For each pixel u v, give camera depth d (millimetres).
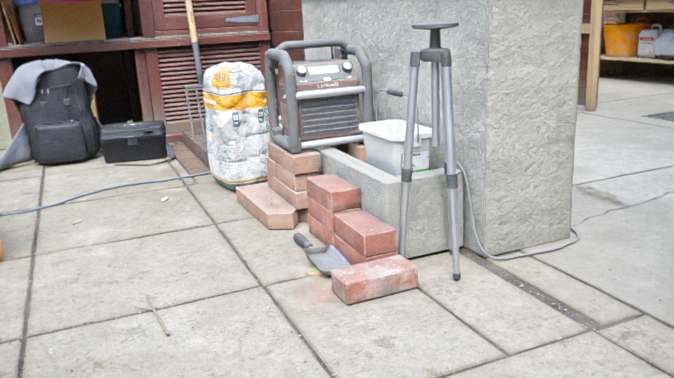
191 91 3890
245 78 2580
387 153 1937
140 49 3705
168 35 3741
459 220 1922
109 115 4573
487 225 1847
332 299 1649
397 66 2186
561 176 1916
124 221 2368
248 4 3885
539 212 1914
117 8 4126
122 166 3255
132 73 4508
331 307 1606
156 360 1400
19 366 1412
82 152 3335
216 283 1784
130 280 1834
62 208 2581
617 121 3776
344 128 2271
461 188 1896
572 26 1798
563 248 1907
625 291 1611
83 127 3371
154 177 3003
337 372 1317
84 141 3333
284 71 2125
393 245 1765
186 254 2014
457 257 1707
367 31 2354
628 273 1716
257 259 1944
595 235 1997
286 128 2337
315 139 2247
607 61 5879
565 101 1854
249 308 1620
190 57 3831
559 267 1777
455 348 1386
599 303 1555
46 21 3473
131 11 4265
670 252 1841
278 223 2187
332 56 2390
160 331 1527
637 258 1809
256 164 2662
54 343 1495
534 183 1879
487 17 1678
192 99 3888
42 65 3329
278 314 1582
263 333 1492
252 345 1442
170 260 1971
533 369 1291
